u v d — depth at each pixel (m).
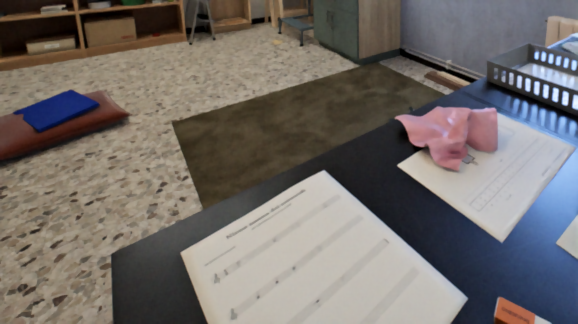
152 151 1.770
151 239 0.432
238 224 0.456
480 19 2.562
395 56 3.283
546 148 0.641
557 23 1.995
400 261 0.409
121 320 0.341
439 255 0.419
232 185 1.526
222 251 0.417
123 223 1.328
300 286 0.377
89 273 1.131
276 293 0.368
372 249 0.424
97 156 1.721
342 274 0.392
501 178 0.556
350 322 0.343
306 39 3.769
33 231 1.284
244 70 2.861
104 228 1.304
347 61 3.125
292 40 3.720
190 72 2.794
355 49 2.962
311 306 0.356
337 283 0.381
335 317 0.347
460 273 0.397
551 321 0.349
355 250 0.422
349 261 0.407
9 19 2.707
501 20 2.424
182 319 0.343
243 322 0.340
